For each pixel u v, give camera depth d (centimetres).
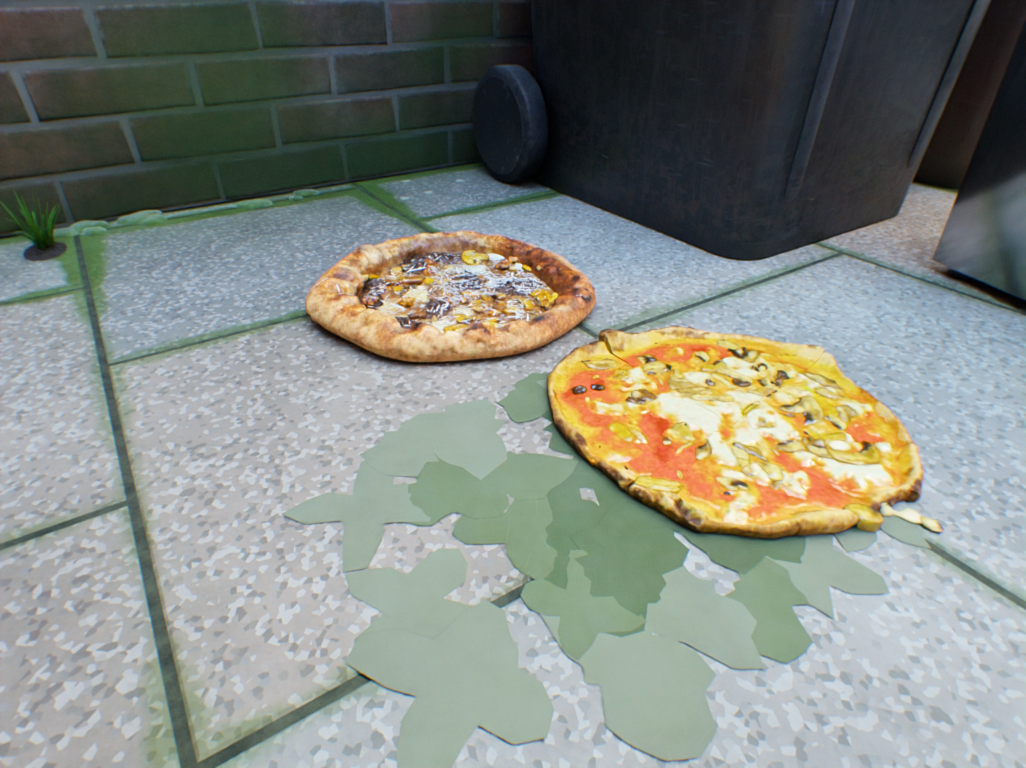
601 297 76.3
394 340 61.3
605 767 30.9
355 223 98.9
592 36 93.1
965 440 52.9
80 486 47.8
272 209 104.7
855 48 74.4
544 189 115.2
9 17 83.2
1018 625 37.8
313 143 112.1
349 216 101.8
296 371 61.8
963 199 77.6
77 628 37.4
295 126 108.8
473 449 51.4
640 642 36.6
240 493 47.2
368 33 108.6
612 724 32.6
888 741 32.0
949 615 38.3
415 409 56.4
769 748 31.7
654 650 36.1
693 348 64.6
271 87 104.0
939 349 66.0
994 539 43.6
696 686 34.3
